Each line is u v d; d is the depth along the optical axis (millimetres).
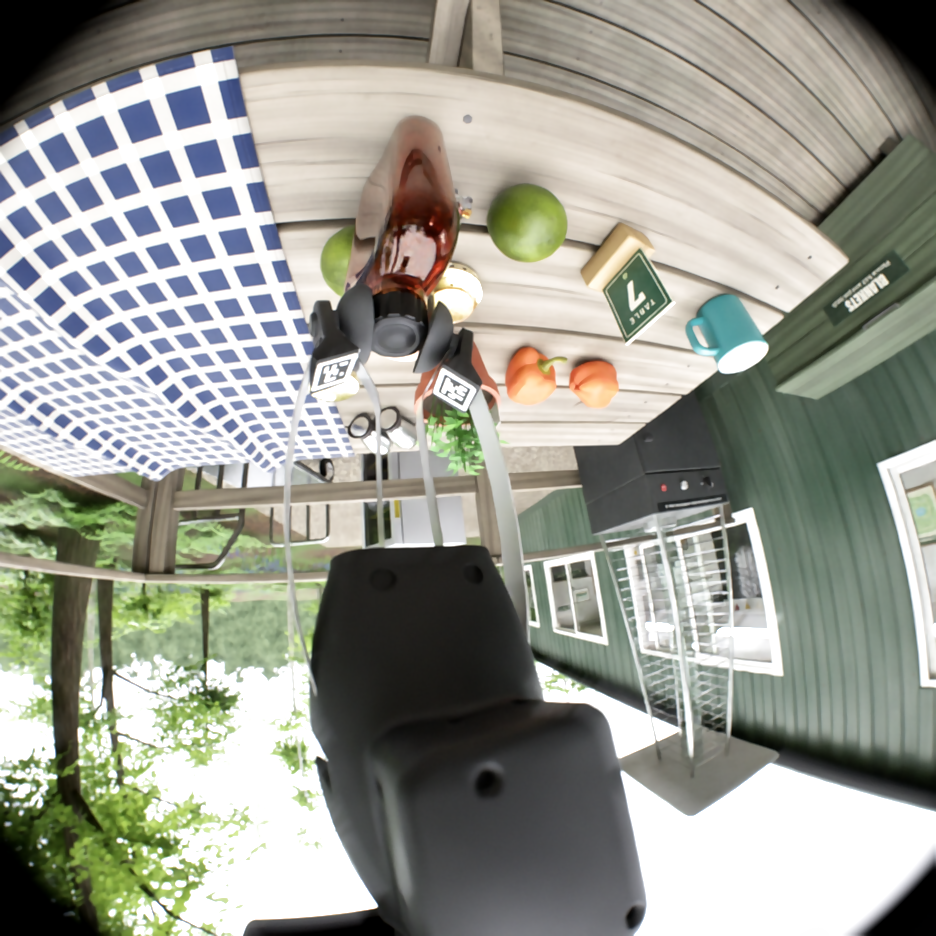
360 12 325
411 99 164
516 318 423
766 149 589
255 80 122
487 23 217
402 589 79
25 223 118
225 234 230
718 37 334
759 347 378
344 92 149
